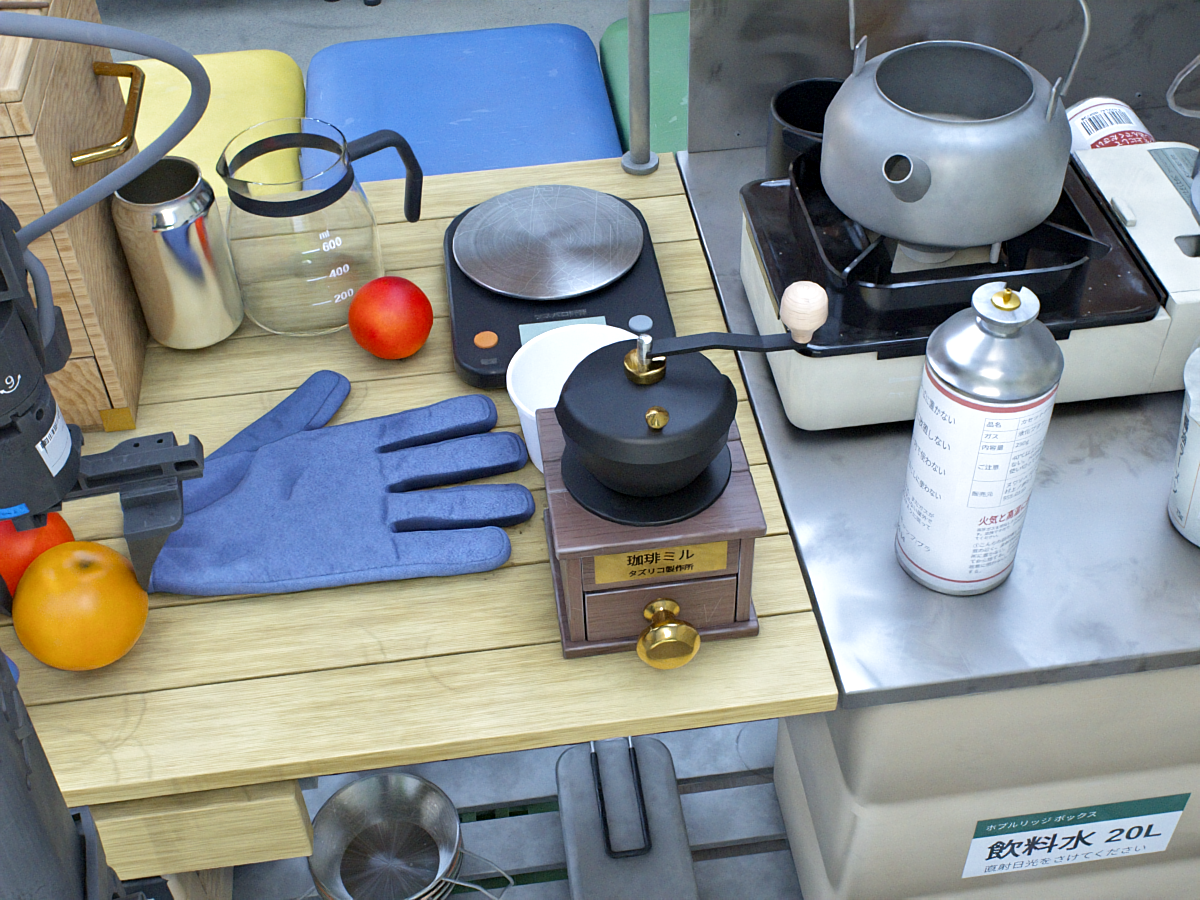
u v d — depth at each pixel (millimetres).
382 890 1158
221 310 986
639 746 1218
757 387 961
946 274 918
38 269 684
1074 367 910
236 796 791
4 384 657
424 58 1651
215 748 769
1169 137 1161
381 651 813
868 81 875
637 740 1223
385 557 842
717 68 1115
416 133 1538
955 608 823
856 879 1022
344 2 2960
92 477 739
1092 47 1145
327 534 853
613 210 1059
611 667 800
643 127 1122
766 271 928
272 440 911
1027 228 866
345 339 1010
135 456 739
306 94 1657
